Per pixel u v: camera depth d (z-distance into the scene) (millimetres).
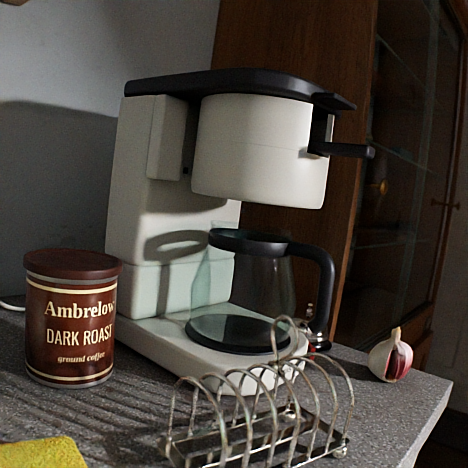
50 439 260
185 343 457
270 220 785
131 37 718
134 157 486
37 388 377
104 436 324
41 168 639
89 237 734
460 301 2163
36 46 587
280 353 462
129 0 695
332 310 703
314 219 724
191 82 423
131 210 490
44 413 338
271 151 406
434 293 1416
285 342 489
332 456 334
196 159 457
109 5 667
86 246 732
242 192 414
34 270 371
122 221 502
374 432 377
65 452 250
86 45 654
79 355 388
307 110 409
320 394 452
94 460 290
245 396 431
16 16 549
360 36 656
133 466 292
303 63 730
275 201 415
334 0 683
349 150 401
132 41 721
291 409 382
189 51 830
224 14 852
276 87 381
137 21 719
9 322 523
